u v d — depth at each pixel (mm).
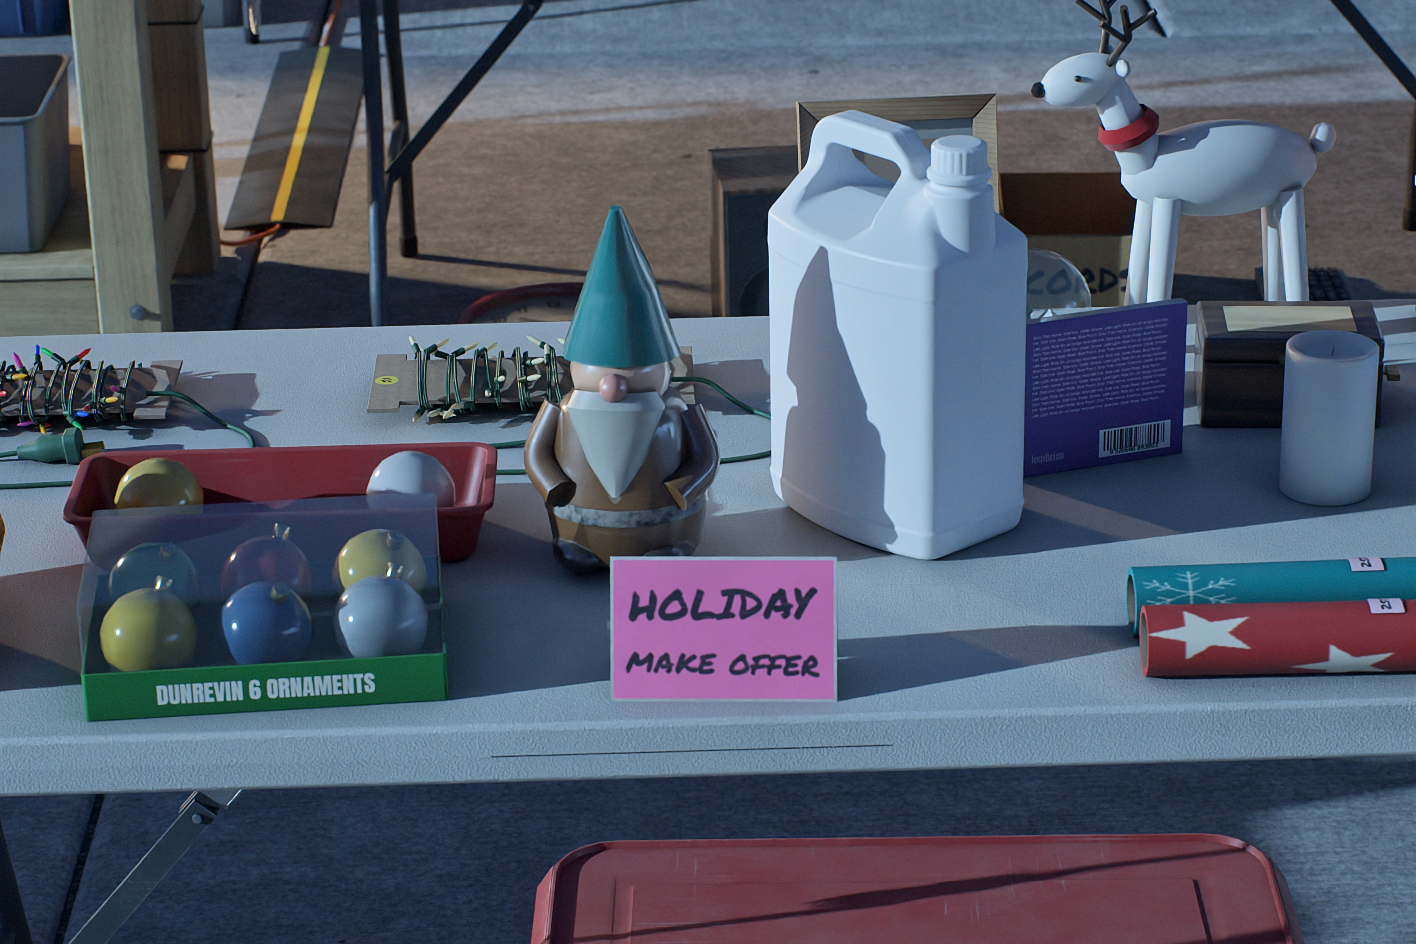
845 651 2335
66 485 2625
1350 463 2532
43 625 2398
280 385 2813
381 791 3720
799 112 2807
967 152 2371
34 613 2416
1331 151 5735
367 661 2261
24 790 2252
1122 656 2320
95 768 2247
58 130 4824
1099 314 2574
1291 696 2260
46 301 4692
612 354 2386
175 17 5116
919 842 2952
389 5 5069
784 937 2814
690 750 2253
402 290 5192
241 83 6229
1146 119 2778
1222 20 6491
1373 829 3600
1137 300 2883
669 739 2250
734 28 6504
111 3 4522
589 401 2392
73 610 2419
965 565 2461
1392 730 2261
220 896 3518
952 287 2389
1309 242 5315
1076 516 2537
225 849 3608
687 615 2267
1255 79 6129
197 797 2680
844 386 2453
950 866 2917
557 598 2422
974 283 2401
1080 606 2394
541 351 2873
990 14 6561
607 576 2455
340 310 5117
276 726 2248
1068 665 2309
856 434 2459
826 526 2515
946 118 2819
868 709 2254
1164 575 2329
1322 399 2512
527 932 3440
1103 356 2588
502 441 2693
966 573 2448
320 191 5622
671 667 2269
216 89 6197
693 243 5366
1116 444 2621
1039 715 2250
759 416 2730
